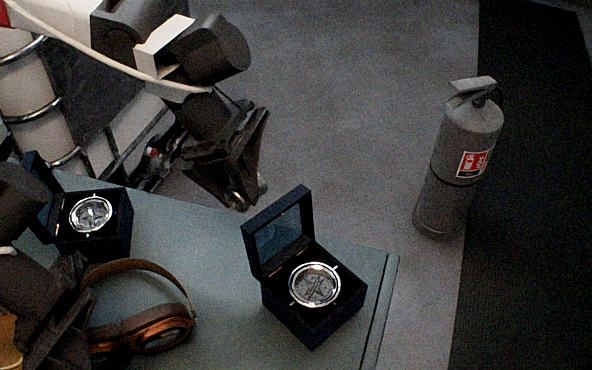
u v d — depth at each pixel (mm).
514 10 3228
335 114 2494
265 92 2618
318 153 2315
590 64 2817
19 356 651
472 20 3123
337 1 3270
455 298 1810
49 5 491
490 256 1920
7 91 1344
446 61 2801
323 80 2680
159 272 731
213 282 736
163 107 2043
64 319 441
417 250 1956
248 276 742
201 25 497
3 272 429
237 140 589
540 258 1908
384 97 2580
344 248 772
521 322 1729
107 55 521
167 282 737
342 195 2148
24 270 444
